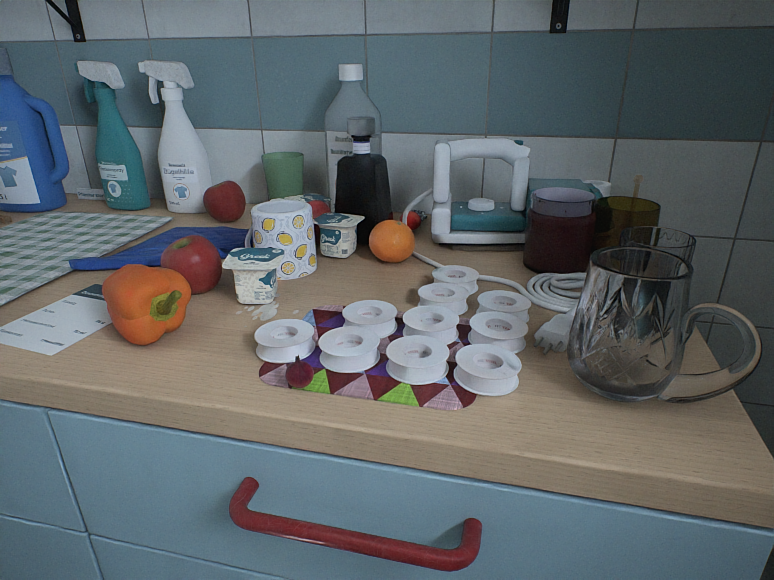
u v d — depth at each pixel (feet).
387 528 1.464
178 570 1.786
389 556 1.295
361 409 1.420
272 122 3.129
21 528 1.918
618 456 1.245
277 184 2.937
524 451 1.265
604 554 1.316
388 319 1.755
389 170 3.075
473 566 1.443
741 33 2.420
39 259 2.434
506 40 2.661
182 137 3.000
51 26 3.226
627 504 1.262
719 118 2.575
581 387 1.501
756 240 2.758
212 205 2.899
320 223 2.368
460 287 1.999
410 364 1.503
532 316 1.903
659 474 1.194
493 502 1.335
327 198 2.801
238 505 1.419
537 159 2.854
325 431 1.379
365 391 1.486
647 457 1.241
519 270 2.300
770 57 2.430
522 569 1.403
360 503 1.450
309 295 2.088
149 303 1.683
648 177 2.757
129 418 1.542
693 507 1.203
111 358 1.672
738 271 2.837
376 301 1.884
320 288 2.149
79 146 3.518
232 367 1.617
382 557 1.303
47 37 3.257
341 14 2.797
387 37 2.789
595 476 1.233
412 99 2.885
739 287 2.868
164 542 1.741
